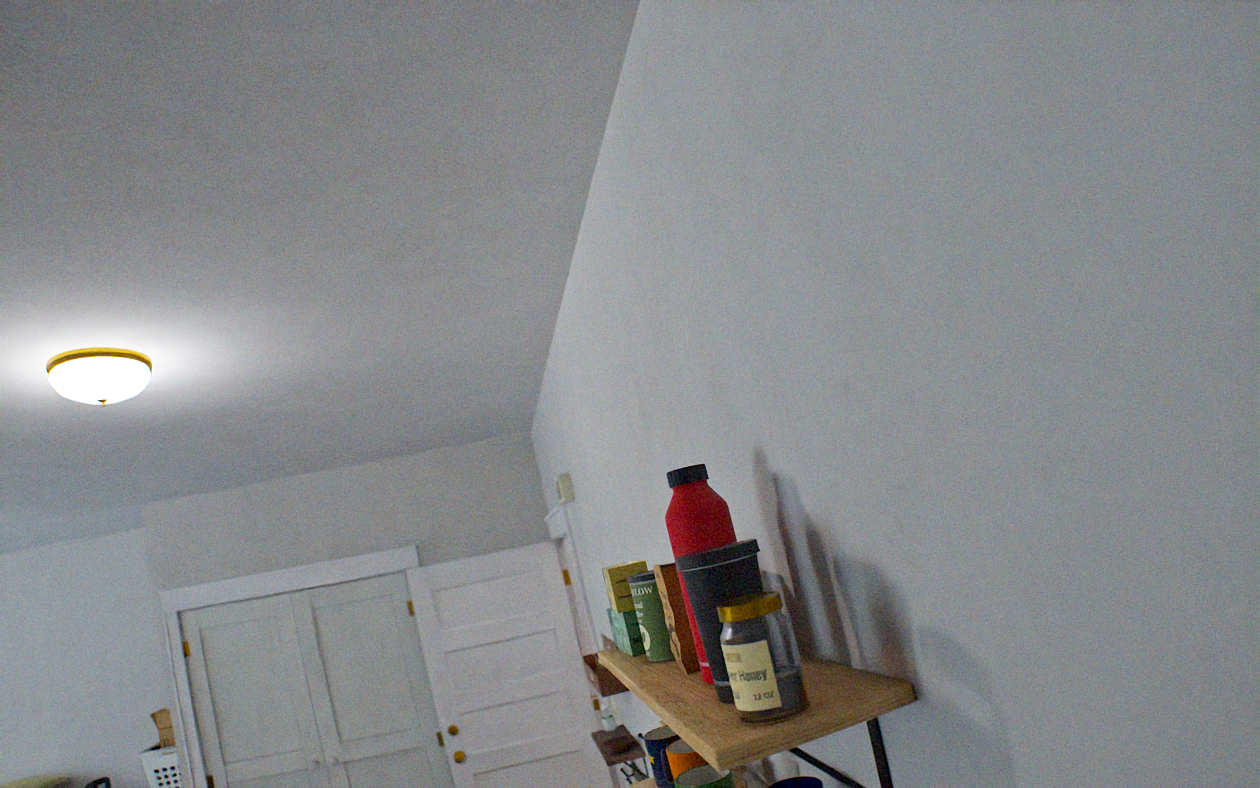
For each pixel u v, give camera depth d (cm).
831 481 68.8
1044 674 42.3
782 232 69.0
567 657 376.9
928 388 50.9
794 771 91.7
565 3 91.6
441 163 124.5
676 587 89.2
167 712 387.8
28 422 193.5
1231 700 29.6
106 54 76.5
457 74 101.3
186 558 364.8
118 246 118.4
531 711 367.1
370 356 219.5
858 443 62.5
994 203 40.3
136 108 86.9
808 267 65.4
